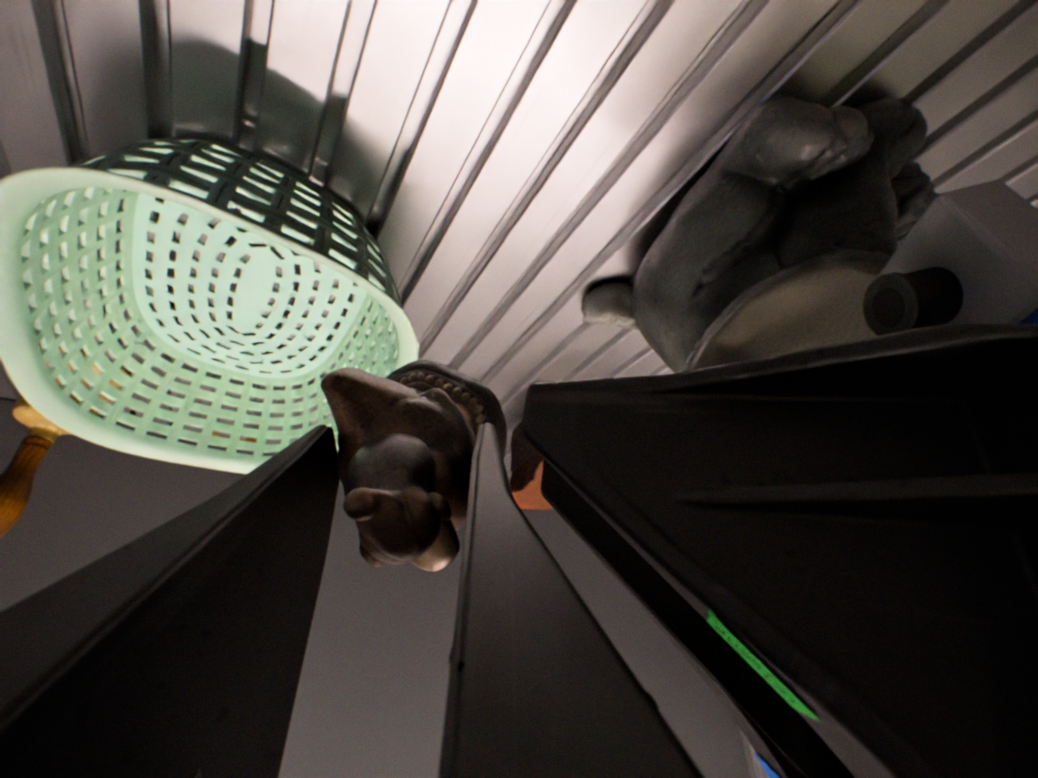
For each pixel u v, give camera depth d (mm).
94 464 441
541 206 281
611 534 110
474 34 203
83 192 218
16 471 339
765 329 203
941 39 215
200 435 383
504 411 501
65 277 255
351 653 490
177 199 174
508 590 50
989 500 56
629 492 76
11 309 224
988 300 100
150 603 51
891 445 71
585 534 110
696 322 244
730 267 234
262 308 339
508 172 260
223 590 62
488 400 123
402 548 69
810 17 205
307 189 242
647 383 84
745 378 76
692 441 78
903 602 61
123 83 212
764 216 226
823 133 199
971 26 211
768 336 202
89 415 324
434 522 72
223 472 499
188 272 306
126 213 261
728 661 95
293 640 79
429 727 500
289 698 78
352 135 238
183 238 283
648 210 294
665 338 267
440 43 215
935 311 106
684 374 81
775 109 213
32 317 241
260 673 70
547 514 730
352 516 65
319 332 366
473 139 243
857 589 62
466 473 92
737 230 229
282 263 304
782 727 89
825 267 188
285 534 76
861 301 178
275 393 417
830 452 72
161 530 61
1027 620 57
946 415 72
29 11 188
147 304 329
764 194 227
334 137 249
